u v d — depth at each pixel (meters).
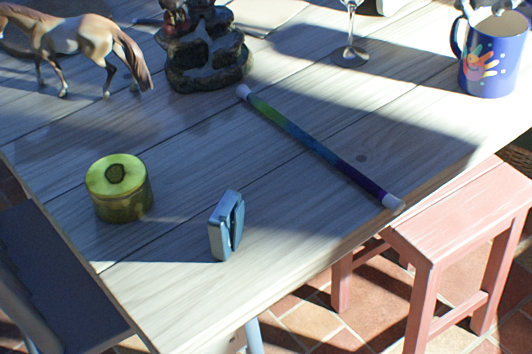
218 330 0.720
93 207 0.821
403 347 1.390
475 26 0.948
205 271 0.760
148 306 0.730
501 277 1.394
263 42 1.081
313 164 0.873
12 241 1.225
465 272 1.671
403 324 1.576
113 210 0.799
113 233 0.808
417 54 1.033
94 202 0.804
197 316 0.718
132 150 0.913
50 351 1.028
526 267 1.673
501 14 0.938
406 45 1.052
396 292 1.641
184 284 0.749
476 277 1.658
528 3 1.081
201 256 0.776
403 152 0.880
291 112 0.951
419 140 0.894
